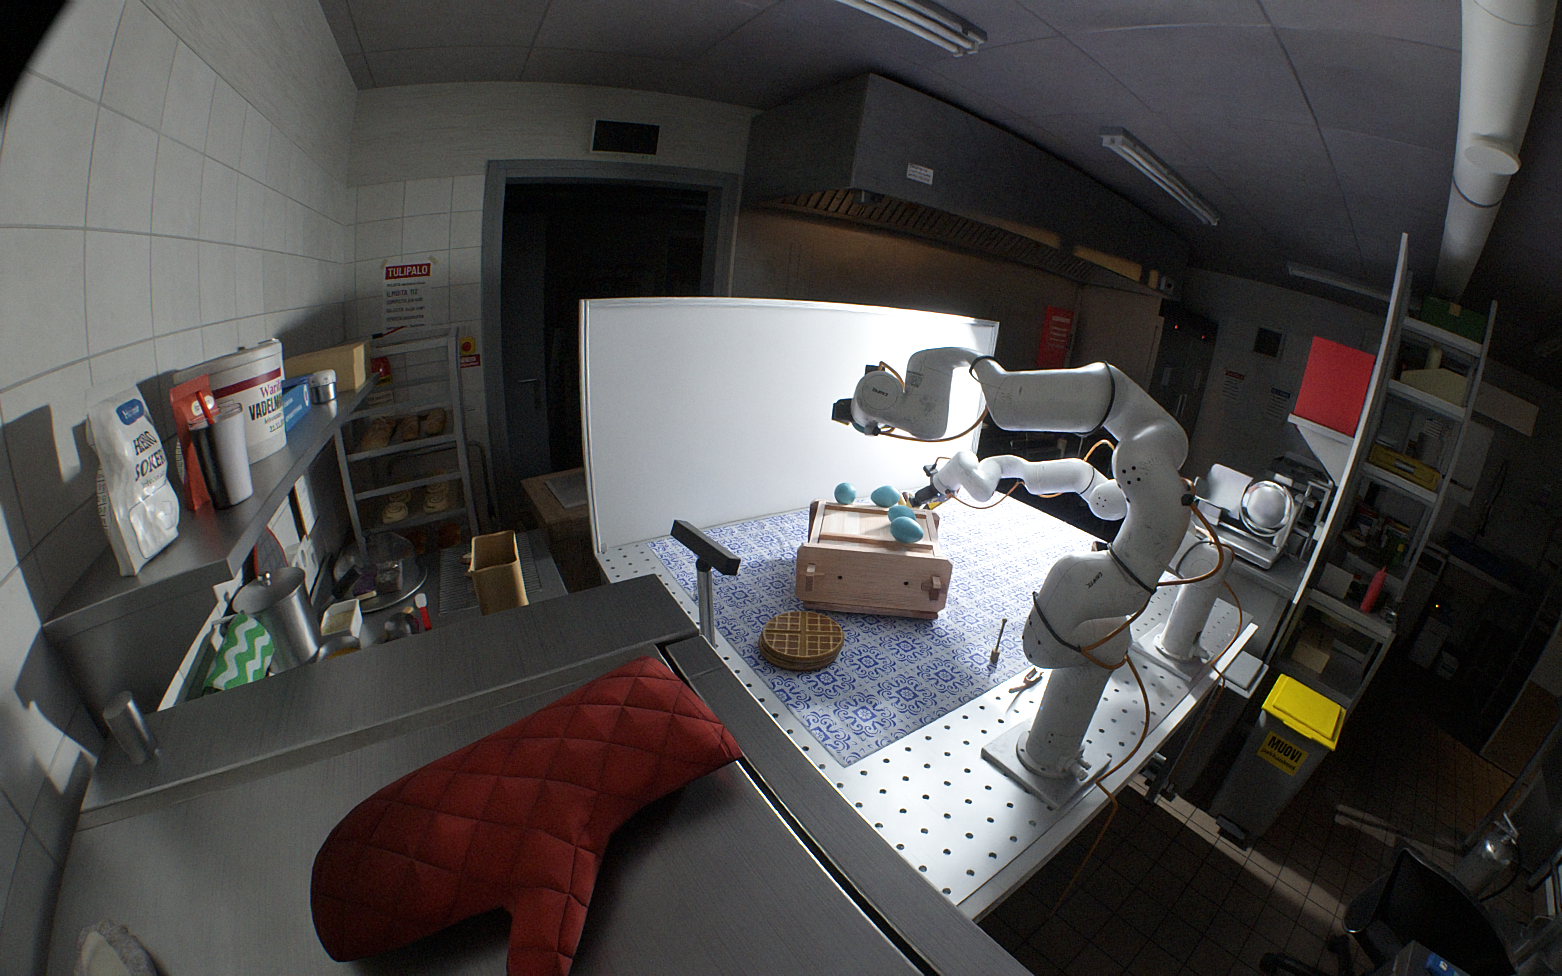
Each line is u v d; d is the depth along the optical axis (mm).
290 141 524
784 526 1732
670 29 1134
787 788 341
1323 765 2244
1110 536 4580
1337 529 2072
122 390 147
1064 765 916
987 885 737
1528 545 2789
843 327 1670
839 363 1724
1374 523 2360
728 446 1593
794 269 2569
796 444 1755
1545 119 409
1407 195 1212
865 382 810
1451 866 1591
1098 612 735
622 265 5045
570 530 1587
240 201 394
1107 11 890
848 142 1621
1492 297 1625
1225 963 1364
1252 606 2007
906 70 1503
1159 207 2765
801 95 1822
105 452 128
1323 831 1863
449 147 1271
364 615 968
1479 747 2361
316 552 958
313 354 757
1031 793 906
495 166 1434
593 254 4924
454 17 719
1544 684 1911
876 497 1484
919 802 865
